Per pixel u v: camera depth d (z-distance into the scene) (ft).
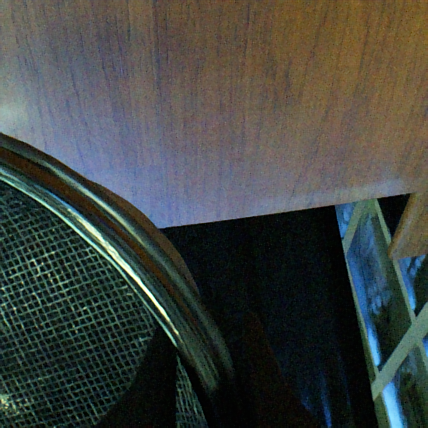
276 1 0.883
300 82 1.004
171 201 1.174
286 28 0.921
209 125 1.040
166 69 0.939
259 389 0.438
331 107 1.058
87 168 1.070
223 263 2.591
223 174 1.140
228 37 0.915
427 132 1.154
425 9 0.939
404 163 1.212
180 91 0.975
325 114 1.068
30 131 0.986
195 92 0.982
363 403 2.368
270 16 0.900
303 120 1.070
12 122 0.966
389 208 2.337
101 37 0.878
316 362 2.431
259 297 2.536
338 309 2.516
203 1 0.863
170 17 0.873
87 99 0.956
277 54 0.954
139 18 0.866
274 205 1.238
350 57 0.983
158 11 0.863
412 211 2.036
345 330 2.483
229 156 1.106
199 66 0.945
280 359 2.436
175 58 0.927
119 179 1.104
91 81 0.932
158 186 1.135
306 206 1.259
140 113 0.995
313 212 2.676
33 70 0.900
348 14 0.921
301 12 0.904
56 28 0.855
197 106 1.004
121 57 0.909
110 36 0.879
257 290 2.548
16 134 0.986
